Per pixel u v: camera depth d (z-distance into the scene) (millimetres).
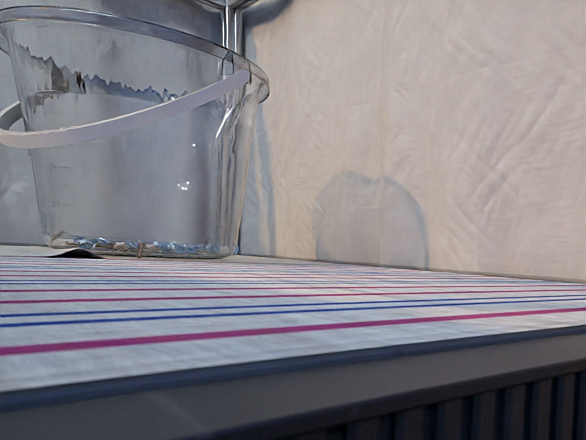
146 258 692
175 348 130
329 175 1037
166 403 96
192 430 83
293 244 1118
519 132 717
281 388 109
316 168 1063
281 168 1174
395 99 880
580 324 221
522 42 713
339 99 1011
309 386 112
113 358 117
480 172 750
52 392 96
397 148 881
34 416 88
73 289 261
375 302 269
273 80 1203
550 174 689
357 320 197
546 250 694
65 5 1058
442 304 277
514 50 721
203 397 101
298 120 1097
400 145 878
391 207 891
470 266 764
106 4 1104
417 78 856
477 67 753
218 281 362
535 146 701
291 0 1117
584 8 659
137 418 88
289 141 1139
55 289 257
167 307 209
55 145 618
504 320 220
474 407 129
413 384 117
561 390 155
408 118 868
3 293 231
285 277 449
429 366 137
